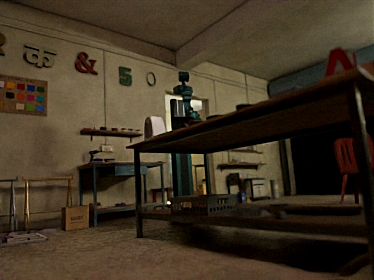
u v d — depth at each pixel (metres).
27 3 3.740
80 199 3.769
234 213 1.660
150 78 4.944
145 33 4.751
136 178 2.438
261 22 4.038
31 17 3.798
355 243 1.630
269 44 5.432
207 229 2.557
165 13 4.240
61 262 1.662
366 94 1.191
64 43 4.050
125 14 4.192
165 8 4.120
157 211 2.340
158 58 5.134
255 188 5.893
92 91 4.212
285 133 2.267
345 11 4.440
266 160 6.774
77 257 1.777
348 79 1.085
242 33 4.306
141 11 4.150
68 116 3.924
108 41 4.525
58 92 3.888
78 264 1.597
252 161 6.422
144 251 1.835
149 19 4.363
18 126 3.498
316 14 4.496
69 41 4.104
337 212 1.425
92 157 3.924
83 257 1.769
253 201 5.690
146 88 4.853
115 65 4.536
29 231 3.071
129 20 4.351
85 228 3.231
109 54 4.498
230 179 5.693
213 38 4.596
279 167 7.078
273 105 1.395
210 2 4.052
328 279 1.090
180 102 3.443
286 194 6.975
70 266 1.560
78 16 4.143
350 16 4.589
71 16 4.126
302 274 1.179
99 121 4.205
